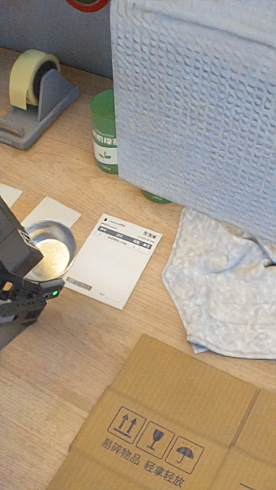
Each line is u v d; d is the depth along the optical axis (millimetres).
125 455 631
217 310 746
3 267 560
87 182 898
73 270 797
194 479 611
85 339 733
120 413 663
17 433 657
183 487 606
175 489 605
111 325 745
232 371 700
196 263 755
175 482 610
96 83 1055
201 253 765
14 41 1143
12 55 1127
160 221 847
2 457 638
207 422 652
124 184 894
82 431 650
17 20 1085
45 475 625
